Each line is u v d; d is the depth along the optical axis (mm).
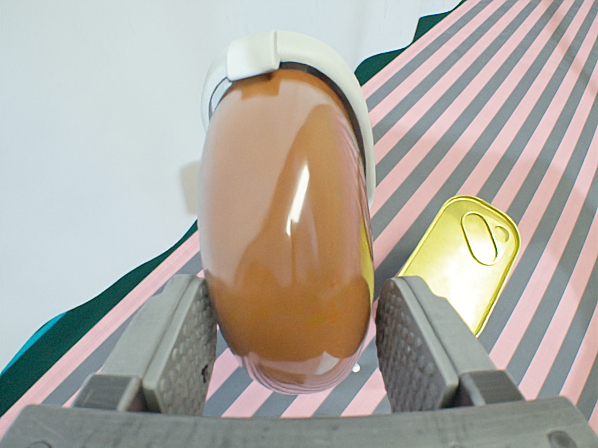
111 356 66
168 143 229
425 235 204
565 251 282
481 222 211
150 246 276
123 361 64
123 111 182
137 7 158
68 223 204
